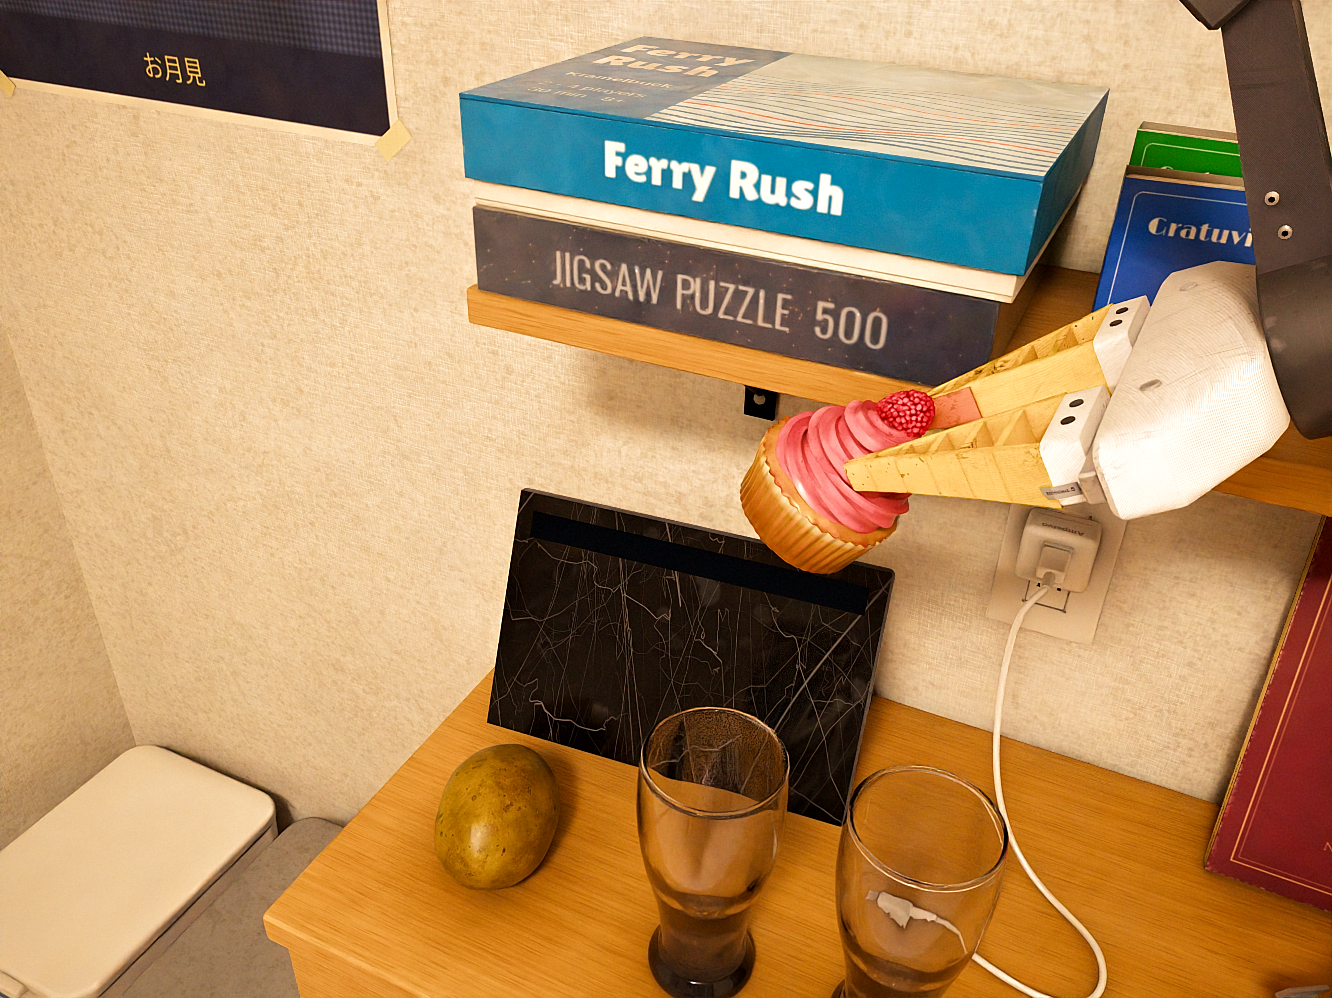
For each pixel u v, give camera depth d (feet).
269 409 3.202
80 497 3.859
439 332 2.780
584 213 1.699
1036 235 1.440
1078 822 2.335
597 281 1.734
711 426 2.555
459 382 2.831
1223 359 1.015
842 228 1.512
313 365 3.036
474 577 3.159
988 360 1.521
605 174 1.639
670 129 1.559
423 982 1.978
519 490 2.919
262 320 3.039
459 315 2.726
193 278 3.080
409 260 2.713
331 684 3.730
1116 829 2.321
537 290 1.793
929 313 1.522
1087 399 1.104
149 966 3.485
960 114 1.645
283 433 3.225
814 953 2.049
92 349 3.432
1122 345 1.237
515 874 2.065
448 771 2.415
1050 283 1.952
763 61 1.969
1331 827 2.101
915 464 1.218
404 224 2.667
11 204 3.272
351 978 2.046
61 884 3.734
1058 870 2.226
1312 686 2.057
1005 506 2.325
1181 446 0.956
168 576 3.853
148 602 3.991
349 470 3.176
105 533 3.899
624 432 2.674
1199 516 2.153
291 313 2.977
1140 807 2.375
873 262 1.525
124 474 3.676
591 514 2.262
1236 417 0.975
